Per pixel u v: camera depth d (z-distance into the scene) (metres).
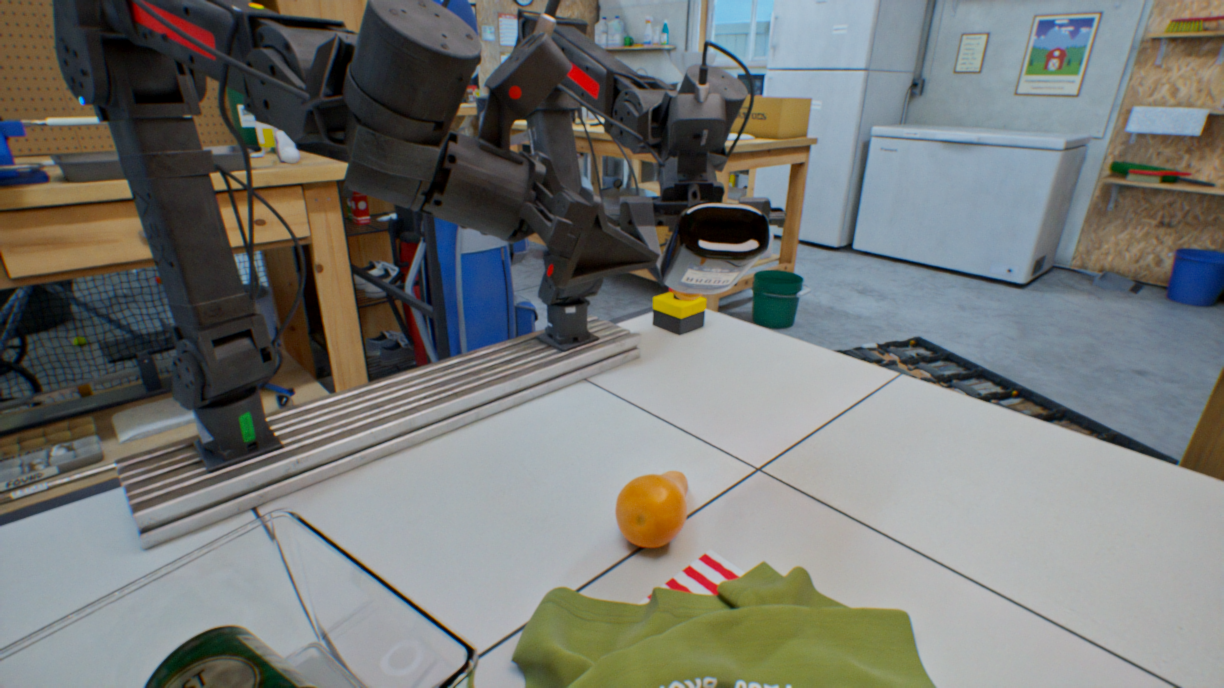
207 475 0.613
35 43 1.607
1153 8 3.459
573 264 0.374
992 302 3.453
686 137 0.536
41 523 0.604
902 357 2.371
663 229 3.377
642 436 0.769
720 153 0.622
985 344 2.890
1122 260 3.847
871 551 0.586
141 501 0.579
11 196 1.216
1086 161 3.851
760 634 0.472
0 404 1.687
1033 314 3.282
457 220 0.401
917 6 4.148
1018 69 3.975
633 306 3.295
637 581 0.547
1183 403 2.380
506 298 1.857
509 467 0.703
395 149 0.351
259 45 0.373
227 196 1.483
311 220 1.646
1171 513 0.646
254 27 0.373
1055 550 0.592
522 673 0.460
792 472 0.703
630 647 0.444
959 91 4.251
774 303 2.967
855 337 2.944
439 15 0.347
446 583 0.541
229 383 0.589
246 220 1.525
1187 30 3.302
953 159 3.751
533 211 0.391
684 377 0.924
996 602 0.531
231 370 0.585
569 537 0.597
